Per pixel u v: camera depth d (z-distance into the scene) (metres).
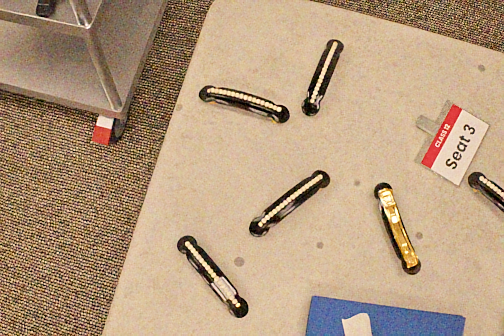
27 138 1.613
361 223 0.788
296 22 0.871
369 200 0.797
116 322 0.749
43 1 1.127
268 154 0.814
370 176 0.806
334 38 0.864
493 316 0.753
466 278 0.768
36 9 1.123
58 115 1.632
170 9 1.728
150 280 0.765
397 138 0.822
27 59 1.480
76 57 1.481
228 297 0.735
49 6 1.125
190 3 1.734
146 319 0.751
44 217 1.551
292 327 0.750
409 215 0.791
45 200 1.564
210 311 0.754
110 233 1.541
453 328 0.725
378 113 0.832
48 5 1.124
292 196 0.762
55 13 1.138
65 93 1.453
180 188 0.799
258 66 0.850
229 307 0.739
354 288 0.764
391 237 0.768
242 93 0.811
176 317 0.752
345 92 0.840
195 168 0.807
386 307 0.733
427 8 1.738
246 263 0.772
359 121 0.828
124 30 1.503
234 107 0.810
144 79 1.664
